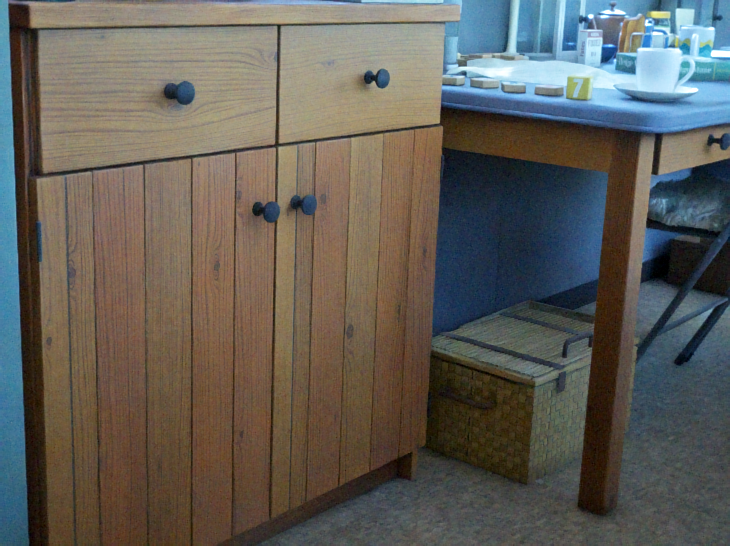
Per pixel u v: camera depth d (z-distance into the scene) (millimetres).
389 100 1930
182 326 1659
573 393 2310
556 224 3268
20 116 1415
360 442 2051
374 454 2091
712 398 2750
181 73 1569
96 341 1544
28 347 1491
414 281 2085
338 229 1890
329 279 1896
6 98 1340
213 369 1726
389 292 2032
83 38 1435
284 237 1792
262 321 1790
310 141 1817
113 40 1471
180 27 1552
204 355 1705
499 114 2117
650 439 2490
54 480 1532
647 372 2915
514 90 2058
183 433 1702
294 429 1901
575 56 2875
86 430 1558
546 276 3281
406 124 1979
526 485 2241
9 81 1339
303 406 1907
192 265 1653
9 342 1408
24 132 1418
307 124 1785
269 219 1708
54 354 1492
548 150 2065
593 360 2080
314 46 1763
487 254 3015
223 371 1743
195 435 1723
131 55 1498
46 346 1480
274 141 1735
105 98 1479
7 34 1325
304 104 1771
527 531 2056
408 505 2138
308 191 1815
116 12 1447
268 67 1695
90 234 1500
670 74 2002
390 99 1932
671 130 1874
